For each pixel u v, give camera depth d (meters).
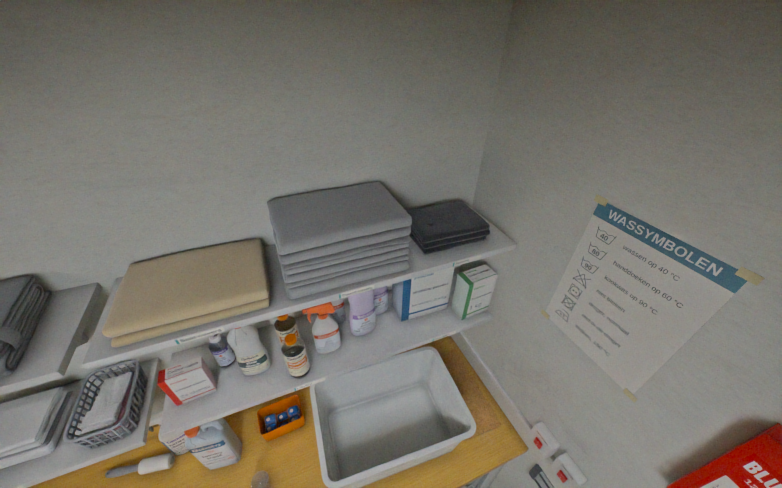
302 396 1.417
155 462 1.163
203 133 0.739
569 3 0.702
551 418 1.090
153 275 0.780
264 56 0.698
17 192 0.670
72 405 0.928
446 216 1.003
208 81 0.686
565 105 0.768
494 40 0.878
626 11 0.606
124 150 0.699
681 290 0.630
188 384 0.906
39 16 0.543
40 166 0.660
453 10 0.792
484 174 1.115
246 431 1.297
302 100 0.779
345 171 0.935
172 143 0.727
